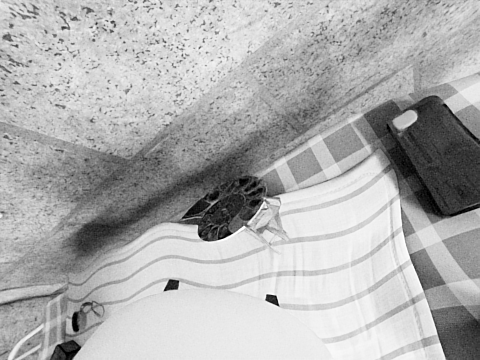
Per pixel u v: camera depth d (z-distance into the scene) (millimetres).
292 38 317
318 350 66
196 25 266
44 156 349
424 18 353
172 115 365
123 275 429
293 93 406
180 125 389
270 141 507
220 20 269
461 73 516
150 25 250
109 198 498
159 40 267
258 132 467
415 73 466
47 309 556
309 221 281
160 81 311
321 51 349
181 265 366
